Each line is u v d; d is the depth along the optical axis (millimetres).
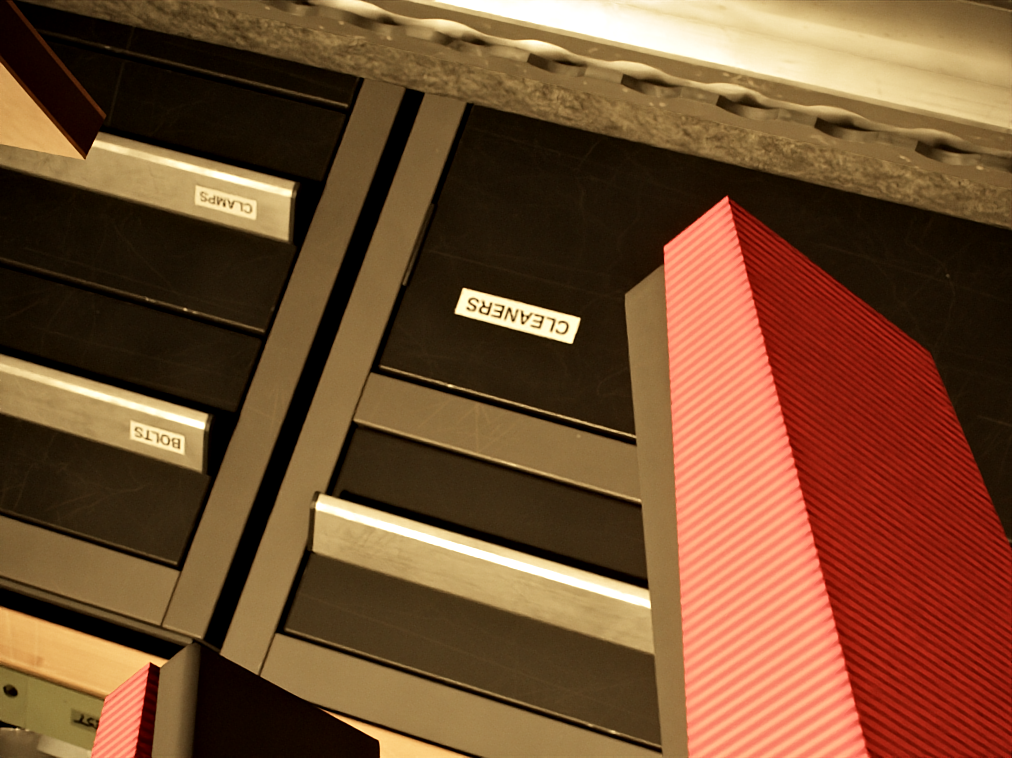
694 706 53
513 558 1547
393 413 1619
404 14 616
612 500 1574
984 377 1540
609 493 1575
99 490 1653
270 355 1648
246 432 1638
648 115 666
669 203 1614
